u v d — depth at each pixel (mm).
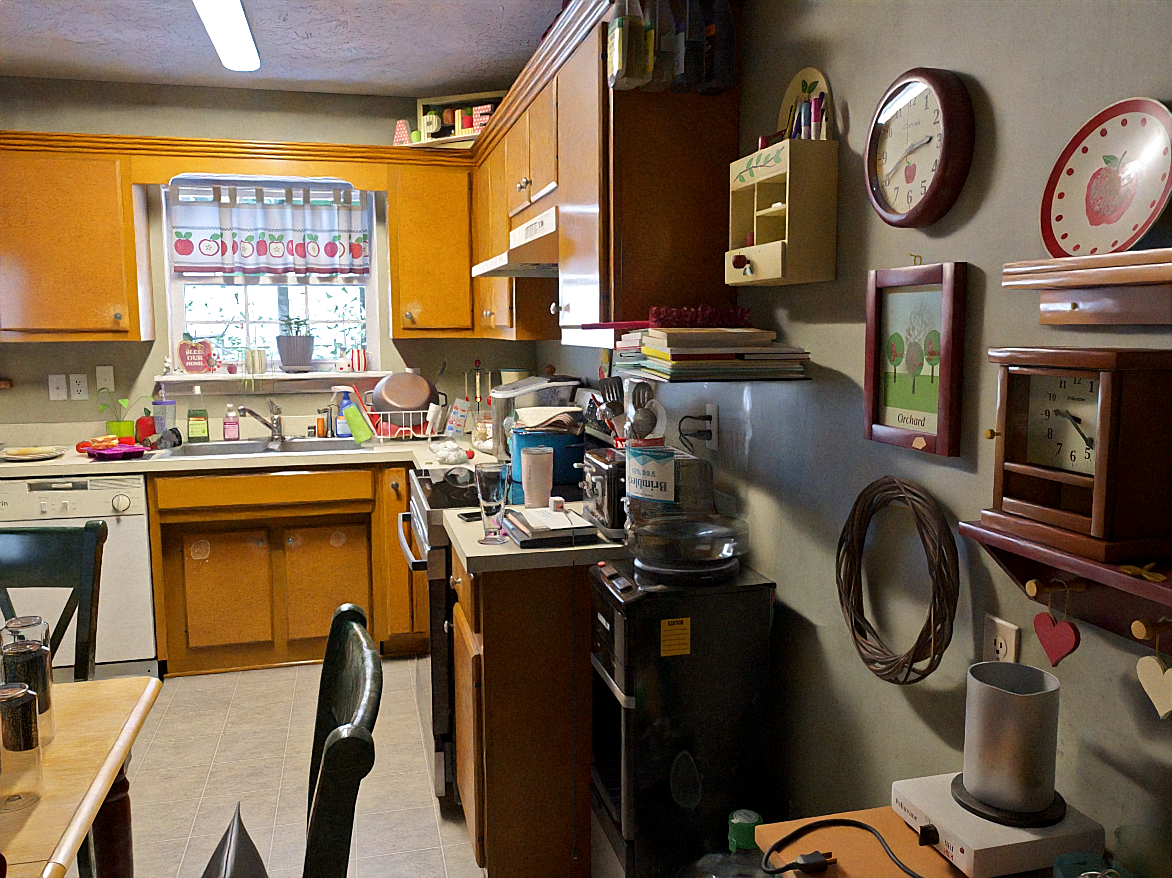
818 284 1805
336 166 3955
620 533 2181
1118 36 1091
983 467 1350
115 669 3704
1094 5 1124
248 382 4184
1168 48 1026
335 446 4238
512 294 3383
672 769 1890
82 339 3788
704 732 1898
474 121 3750
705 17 2022
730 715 1909
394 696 3594
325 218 4236
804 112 1749
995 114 1300
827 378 1783
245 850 1307
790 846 1156
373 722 1065
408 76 3933
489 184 3718
